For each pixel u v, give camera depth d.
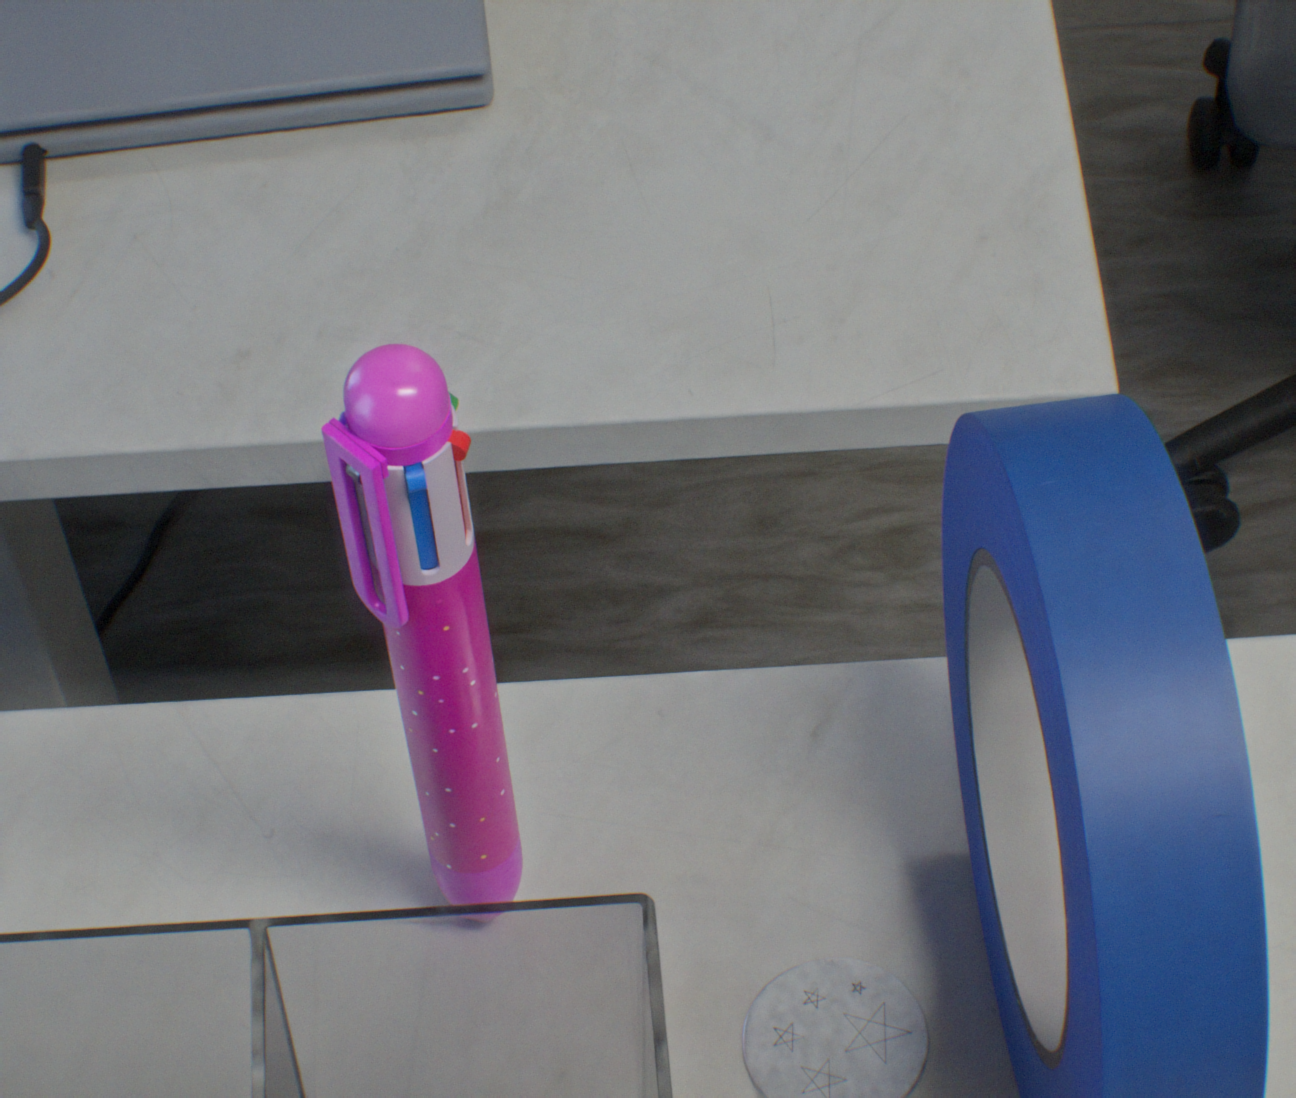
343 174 1.118
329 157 1.123
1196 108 2.067
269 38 1.127
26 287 1.093
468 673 0.473
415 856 0.553
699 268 1.083
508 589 1.915
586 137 1.122
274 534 1.949
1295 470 1.939
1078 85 2.146
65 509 1.969
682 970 0.537
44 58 1.127
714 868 0.549
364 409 0.423
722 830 0.554
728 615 1.895
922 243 1.084
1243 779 0.420
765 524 1.935
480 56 1.115
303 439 1.047
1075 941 0.438
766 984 0.535
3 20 1.140
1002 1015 0.524
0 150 1.120
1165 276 2.039
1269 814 0.550
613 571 1.919
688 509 1.945
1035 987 0.502
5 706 1.386
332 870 0.552
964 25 1.147
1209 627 0.425
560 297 1.078
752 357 1.058
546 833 0.555
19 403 1.062
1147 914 0.420
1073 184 1.098
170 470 1.056
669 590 1.908
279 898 0.550
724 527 1.935
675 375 1.055
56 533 1.393
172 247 1.101
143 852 0.557
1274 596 1.883
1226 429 1.840
